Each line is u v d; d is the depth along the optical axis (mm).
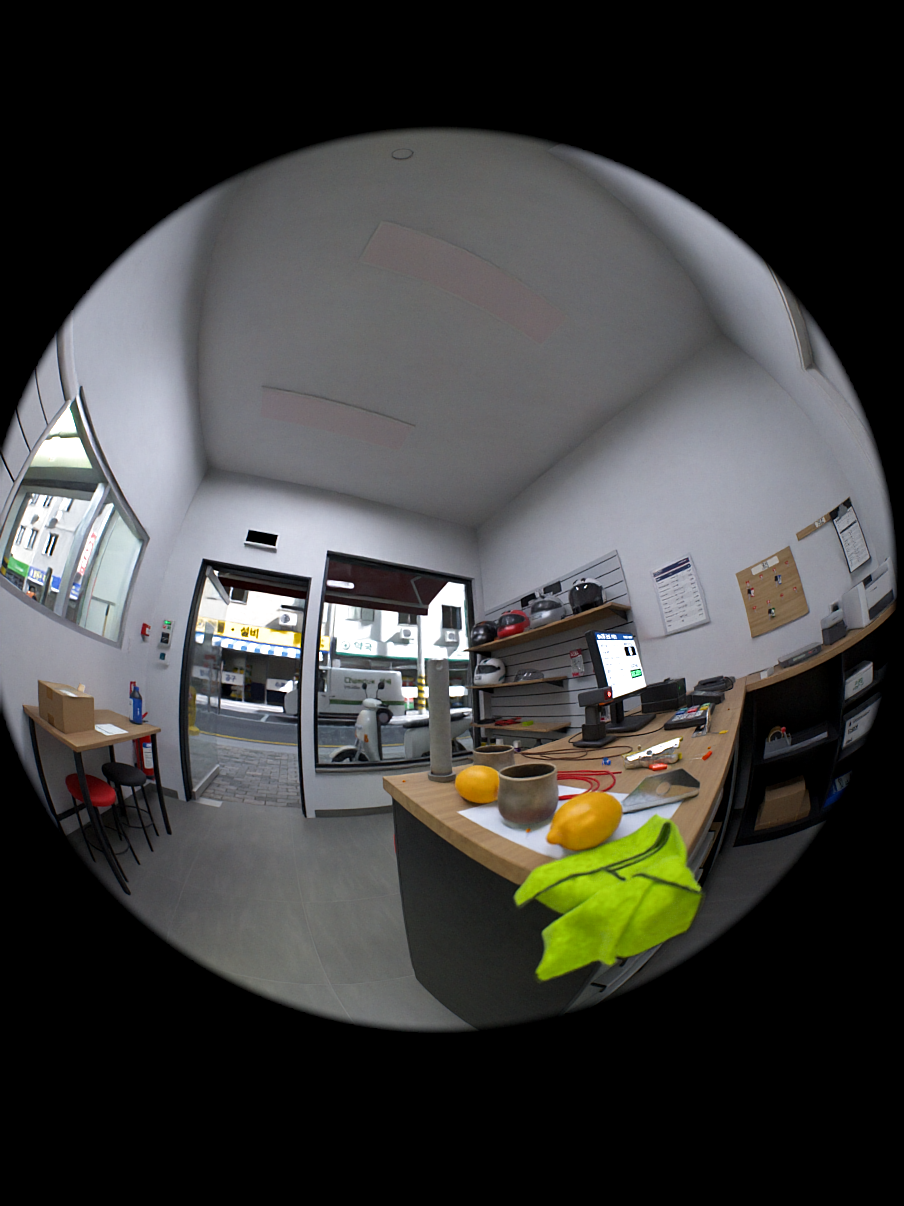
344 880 818
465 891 240
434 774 543
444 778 528
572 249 643
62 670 358
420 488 2815
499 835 265
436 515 3270
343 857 1061
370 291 1007
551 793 290
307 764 1747
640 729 696
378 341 1357
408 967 237
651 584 1528
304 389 1617
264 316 985
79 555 558
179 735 1292
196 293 548
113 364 325
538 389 1718
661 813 195
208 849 658
